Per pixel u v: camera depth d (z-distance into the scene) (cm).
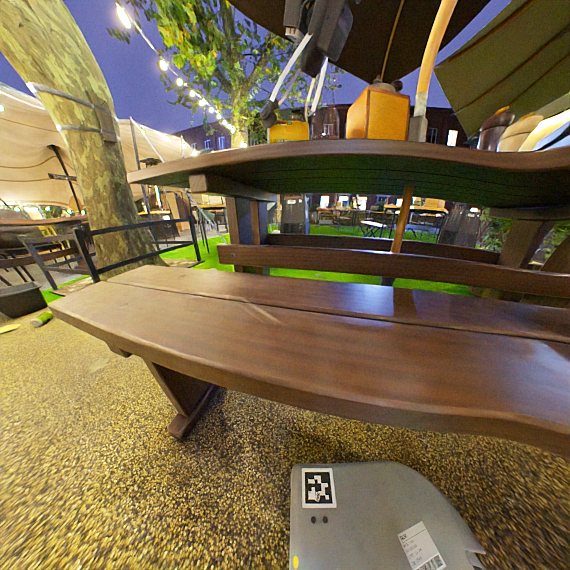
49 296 126.2
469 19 77.0
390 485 24.1
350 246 93.5
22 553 25.7
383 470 26.4
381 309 27.0
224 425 47.4
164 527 26.5
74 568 24.0
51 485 30.8
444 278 53.1
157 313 25.9
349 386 15.0
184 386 43.0
